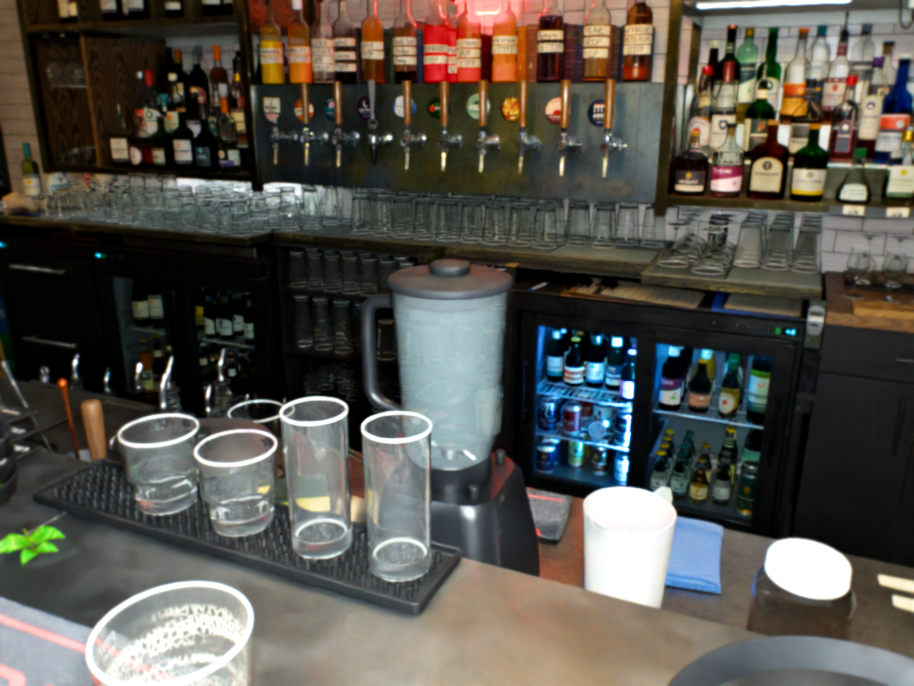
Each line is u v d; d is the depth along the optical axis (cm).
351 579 72.8
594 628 67.2
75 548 79.1
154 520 82.6
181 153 312.0
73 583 73.4
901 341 211.3
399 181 273.3
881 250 258.6
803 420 276.2
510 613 69.2
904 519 224.0
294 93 280.9
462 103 255.6
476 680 61.2
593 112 238.1
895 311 208.5
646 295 243.7
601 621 68.1
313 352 306.3
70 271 341.5
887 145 223.0
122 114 334.7
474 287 82.2
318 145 282.8
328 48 274.2
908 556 226.5
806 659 61.9
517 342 262.5
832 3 222.7
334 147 280.3
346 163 280.1
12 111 408.5
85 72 316.9
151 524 82.7
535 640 65.7
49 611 69.4
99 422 110.2
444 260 88.0
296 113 282.0
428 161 266.5
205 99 338.5
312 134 273.2
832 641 62.1
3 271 360.2
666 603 100.6
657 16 266.9
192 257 311.8
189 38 345.7
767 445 235.6
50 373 366.8
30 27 322.3
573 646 65.0
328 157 282.5
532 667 62.6
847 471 226.9
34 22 324.4
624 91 233.5
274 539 79.6
